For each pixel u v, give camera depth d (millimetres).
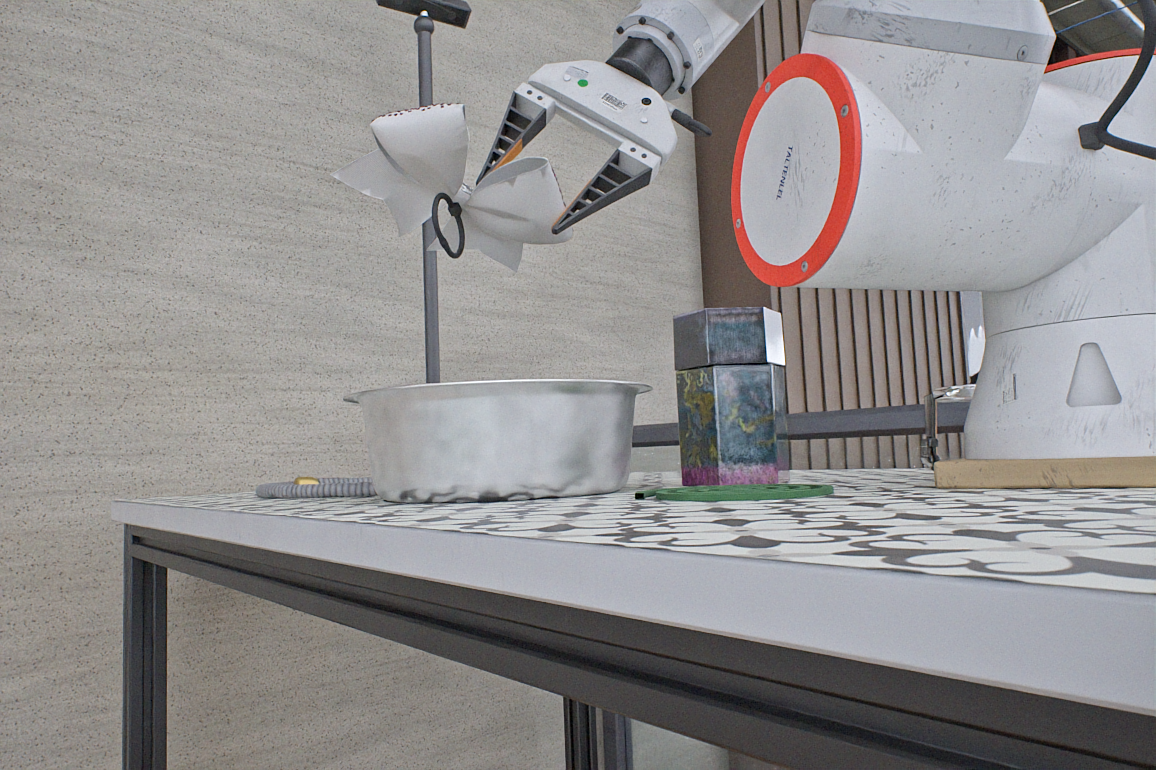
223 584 569
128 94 942
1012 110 378
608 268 1415
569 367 1337
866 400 1629
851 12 377
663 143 631
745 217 463
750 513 340
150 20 966
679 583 223
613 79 654
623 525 308
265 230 1031
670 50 655
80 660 861
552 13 1385
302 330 1051
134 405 917
